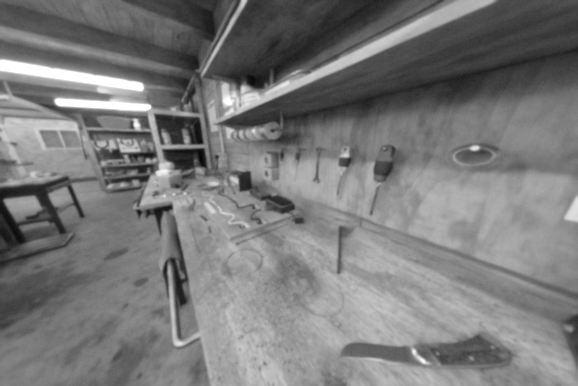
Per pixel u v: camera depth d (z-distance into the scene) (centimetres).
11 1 88.3
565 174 19.3
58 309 88.5
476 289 24.4
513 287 25.4
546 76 19.2
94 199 279.0
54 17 98.7
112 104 237.7
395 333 18.9
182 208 58.6
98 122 288.7
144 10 80.9
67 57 139.4
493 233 24.6
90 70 148.5
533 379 15.1
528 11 12.4
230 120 62.1
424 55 18.3
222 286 25.7
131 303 91.2
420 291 24.2
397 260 30.7
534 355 16.8
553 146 19.6
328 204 49.9
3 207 140.1
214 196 68.8
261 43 45.6
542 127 19.9
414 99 29.1
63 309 88.4
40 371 63.9
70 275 112.2
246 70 61.7
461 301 22.6
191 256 32.8
